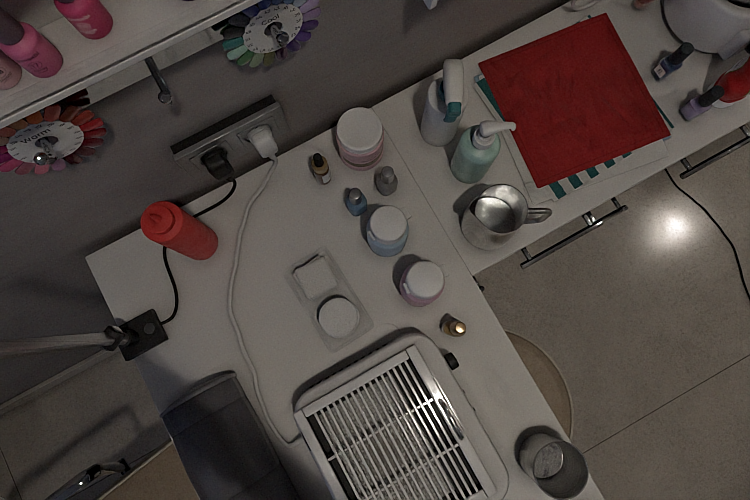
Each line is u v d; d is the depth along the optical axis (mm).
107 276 843
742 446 1524
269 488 737
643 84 887
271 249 849
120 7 429
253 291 838
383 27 711
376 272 842
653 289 1596
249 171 870
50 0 410
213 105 672
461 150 770
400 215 740
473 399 810
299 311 832
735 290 1595
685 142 875
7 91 418
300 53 666
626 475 1511
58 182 653
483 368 817
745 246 1617
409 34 764
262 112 708
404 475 718
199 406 739
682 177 978
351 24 666
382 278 840
